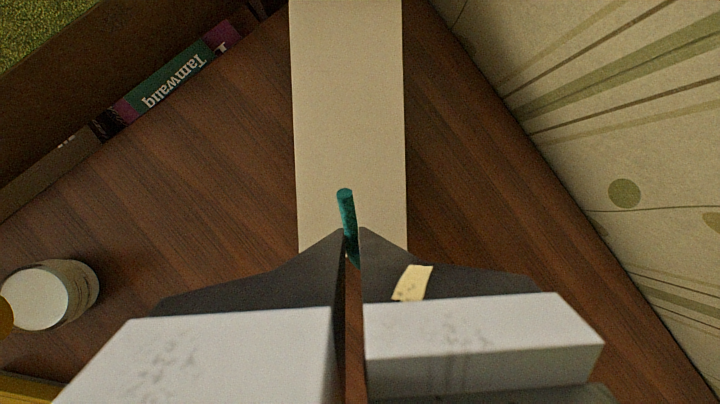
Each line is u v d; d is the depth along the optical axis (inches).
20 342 7.33
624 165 6.38
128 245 7.44
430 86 7.91
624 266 8.75
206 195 7.55
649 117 5.27
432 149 7.99
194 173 7.50
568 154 7.57
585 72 5.70
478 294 2.20
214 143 7.51
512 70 7.23
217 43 24.16
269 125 7.60
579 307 8.56
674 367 8.91
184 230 7.54
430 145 7.98
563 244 8.43
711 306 7.00
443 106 7.97
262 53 7.51
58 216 7.27
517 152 8.20
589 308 8.59
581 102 6.22
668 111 4.94
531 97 7.31
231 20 26.04
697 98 4.49
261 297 2.27
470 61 7.97
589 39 5.23
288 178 7.70
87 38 5.76
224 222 7.62
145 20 6.26
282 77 7.58
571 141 7.19
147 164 7.40
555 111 6.97
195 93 7.42
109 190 7.35
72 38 5.57
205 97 7.44
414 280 2.37
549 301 1.98
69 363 7.45
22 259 7.25
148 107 22.28
